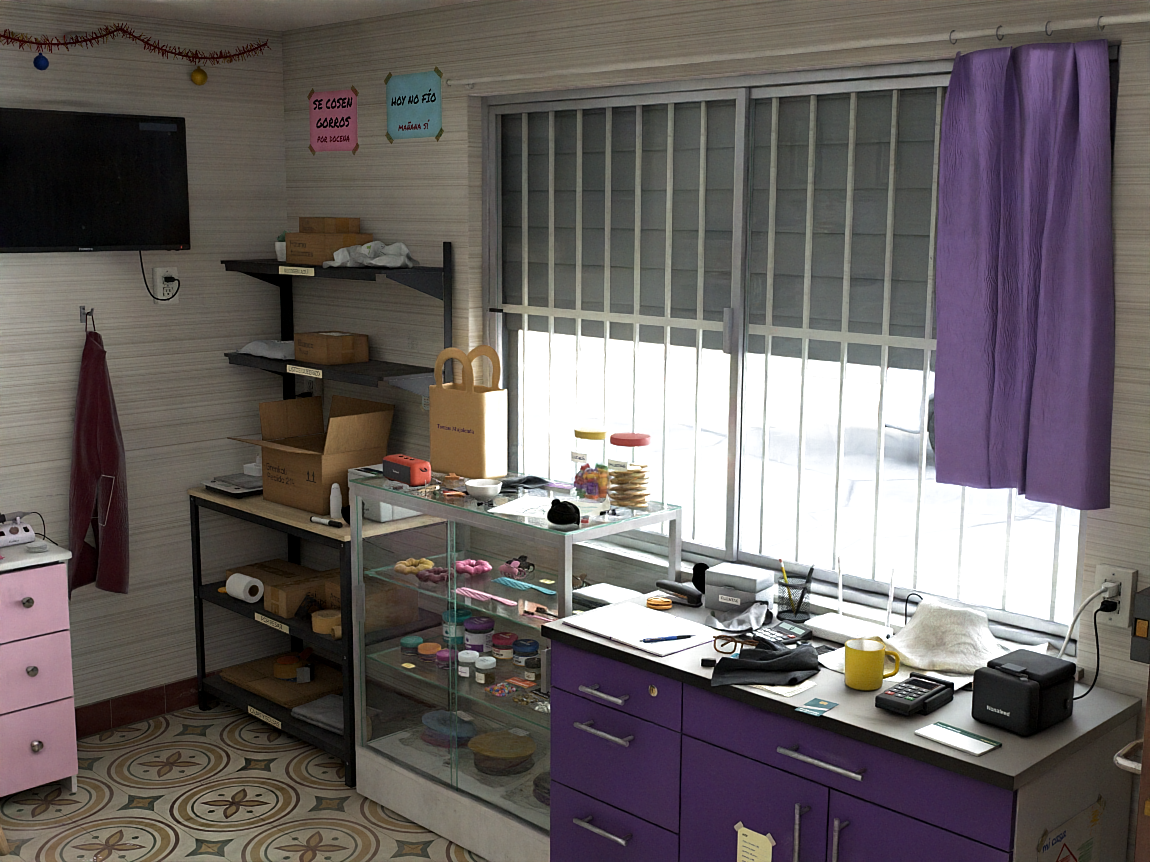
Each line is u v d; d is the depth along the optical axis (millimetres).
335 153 4575
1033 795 2464
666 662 2961
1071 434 2784
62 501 4364
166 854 3709
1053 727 2603
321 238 4244
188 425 4650
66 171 4147
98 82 4277
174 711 4740
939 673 2882
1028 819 2462
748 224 3485
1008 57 2790
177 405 4612
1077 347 2764
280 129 4763
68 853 3710
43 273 4228
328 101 4567
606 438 3628
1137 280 2702
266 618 4381
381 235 4446
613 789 3143
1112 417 2770
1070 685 2624
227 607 4555
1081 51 2653
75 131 4152
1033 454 2848
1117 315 2739
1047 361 2804
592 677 3150
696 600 3366
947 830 2517
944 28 2936
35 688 3950
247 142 4677
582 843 3242
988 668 2618
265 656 4991
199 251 4599
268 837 3812
